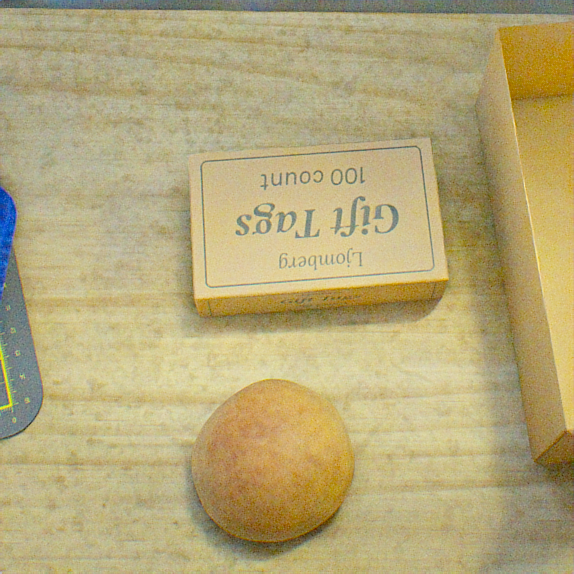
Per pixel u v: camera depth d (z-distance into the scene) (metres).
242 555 0.666
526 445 0.693
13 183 0.749
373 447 0.691
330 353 0.711
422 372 0.708
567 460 0.683
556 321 0.718
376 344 0.714
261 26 0.795
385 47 0.791
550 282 0.727
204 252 0.693
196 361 0.708
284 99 0.775
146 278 0.727
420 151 0.720
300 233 0.698
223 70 0.782
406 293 0.707
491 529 0.675
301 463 0.637
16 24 0.792
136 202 0.745
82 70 0.780
